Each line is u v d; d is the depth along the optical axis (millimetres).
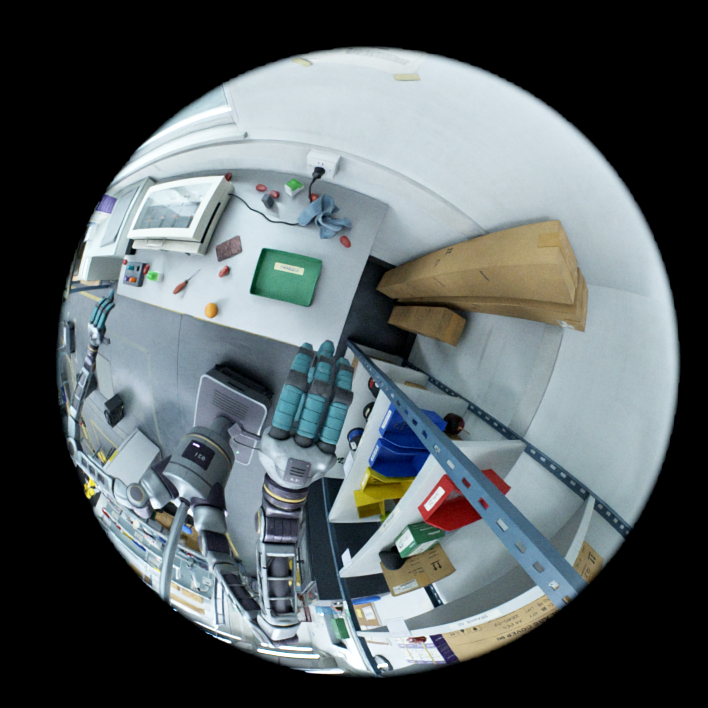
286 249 516
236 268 486
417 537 353
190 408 1220
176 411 1177
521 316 563
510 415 601
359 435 1016
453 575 444
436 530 379
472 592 281
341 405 280
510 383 640
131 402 944
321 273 568
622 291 174
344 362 345
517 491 446
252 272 507
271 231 483
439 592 422
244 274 501
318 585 514
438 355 1143
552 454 382
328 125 207
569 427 355
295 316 585
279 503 239
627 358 175
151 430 1098
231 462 816
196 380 1189
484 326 839
